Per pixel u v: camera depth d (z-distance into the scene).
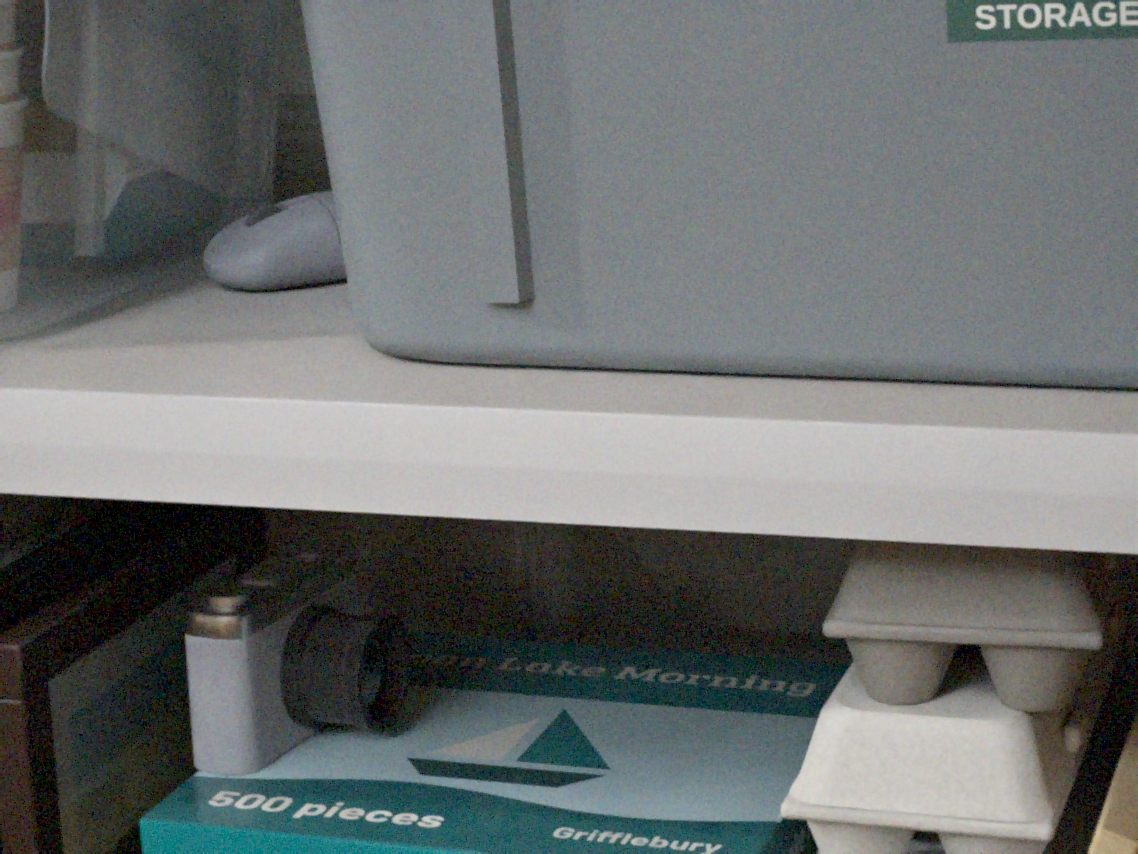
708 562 1.432
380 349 1.032
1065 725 1.011
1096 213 0.915
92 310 1.152
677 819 1.075
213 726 1.135
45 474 1.001
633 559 1.444
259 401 0.968
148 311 1.146
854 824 0.975
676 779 1.119
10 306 1.134
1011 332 0.938
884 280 0.946
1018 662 0.960
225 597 1.129
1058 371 0.939
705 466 0.921
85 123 1.125
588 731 1.179
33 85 1.304
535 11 0.953
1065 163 0.913
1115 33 0.893
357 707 1.142
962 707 0.979
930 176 0.929
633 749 1.155
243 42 1.440
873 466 0.903
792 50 0.929
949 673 1.017
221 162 1.258
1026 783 0.959
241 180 1.283
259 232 1.175
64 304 1.168
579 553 1.453
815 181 0.942
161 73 1.191
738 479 0.919
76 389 0.999
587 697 1.223
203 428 0.977
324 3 0.984
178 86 1.208
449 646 1.302
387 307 1.013
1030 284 0.931
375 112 0.986
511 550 1.465
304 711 1.158
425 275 1.000
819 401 0.941
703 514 0.927
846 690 1.002
